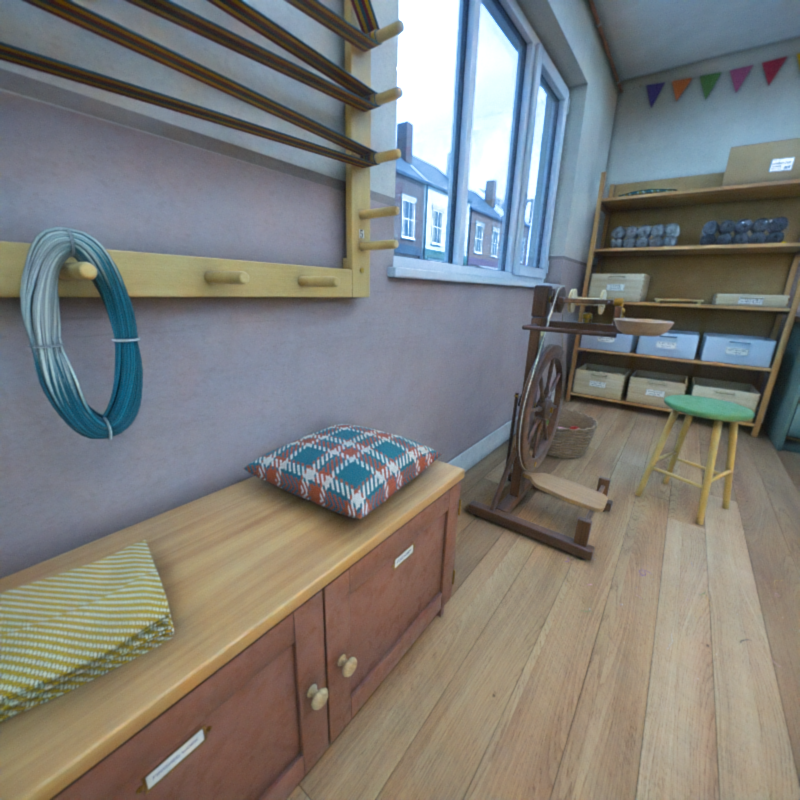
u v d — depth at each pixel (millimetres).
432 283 1343
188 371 727
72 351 581
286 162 805
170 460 732
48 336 472
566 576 1209
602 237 3110
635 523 1503
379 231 1075
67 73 471
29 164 505
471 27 1438
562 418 2328
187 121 643
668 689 865
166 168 633
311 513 722
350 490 675
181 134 640
